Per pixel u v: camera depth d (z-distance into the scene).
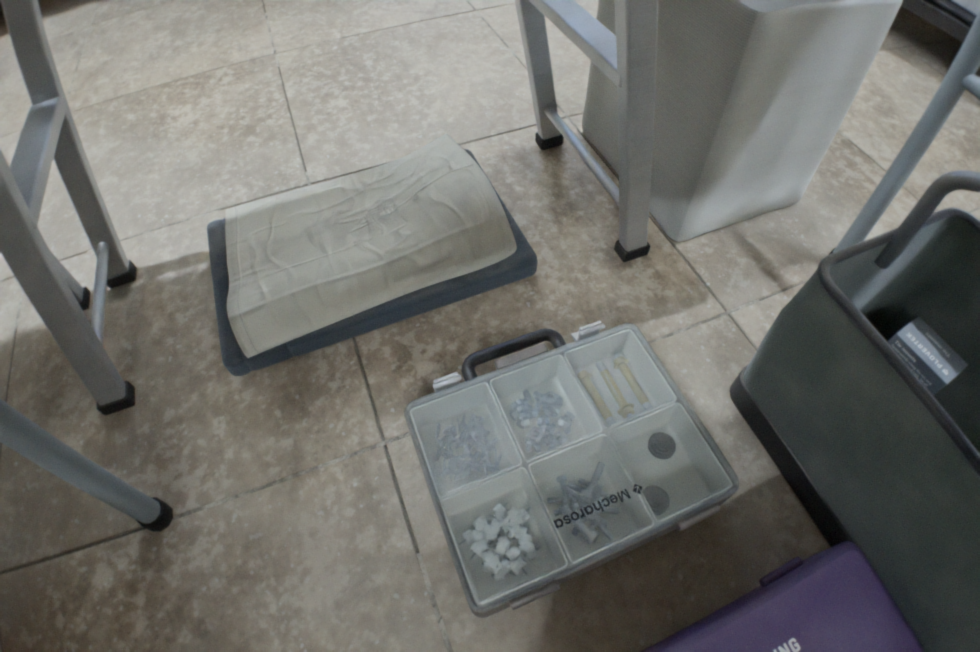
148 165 0.849
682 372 0.611
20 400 0.589
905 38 1.132
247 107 0.941
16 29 0.424
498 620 0.462
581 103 0.933
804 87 0.579
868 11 0.521
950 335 0.511
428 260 0.610
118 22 1.201
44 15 1.286
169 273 0.707
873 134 0.891
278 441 0.564
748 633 0.376
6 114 0.980
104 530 0.502
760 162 0.655
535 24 0.681
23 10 0.415
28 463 0.542
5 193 0.353
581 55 1.033
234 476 0.540
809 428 0.473
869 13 0.523
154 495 0.526
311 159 0.846
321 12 1.167
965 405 0.513
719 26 0.520
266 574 0.484
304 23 1.136
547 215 0.765
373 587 0.479
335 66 1.019
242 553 0.495
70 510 0.513
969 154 0.868
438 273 0.618
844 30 0.530
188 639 0.446
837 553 0.408
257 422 0.577
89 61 1.087
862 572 0.397
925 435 0.356
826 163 0.838
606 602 0.470
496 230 0.632
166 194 0.804
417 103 0.936
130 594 0.467
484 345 0.635
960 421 0.523
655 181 0.726
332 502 0.526
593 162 0.713
